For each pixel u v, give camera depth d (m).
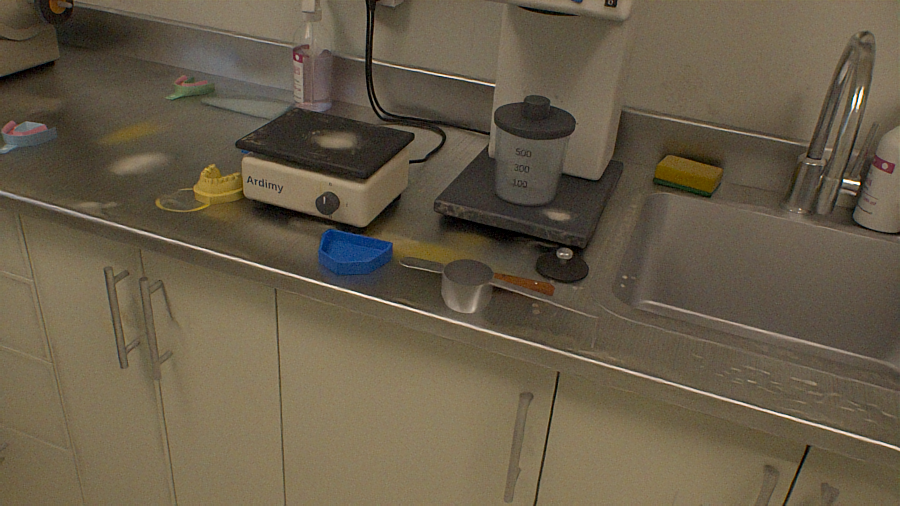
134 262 1.090
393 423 1.045
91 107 1.364
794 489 0.862
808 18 1.166
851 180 1.158
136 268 1.094
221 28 1.551
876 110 1.188
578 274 0.984
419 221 1.088
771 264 1.211
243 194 1.108
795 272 1.203
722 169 1.252
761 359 0.867
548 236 1.044
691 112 1.290
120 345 1.125
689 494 0.917
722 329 1.256
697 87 1.269
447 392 0.985
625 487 0.948
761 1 1.179
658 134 1.291
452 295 0.893
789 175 1.243
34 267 1.176
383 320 0.970
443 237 1.054
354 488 1.134
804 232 1.175
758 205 1.216
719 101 1.266
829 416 0.791
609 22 1.058
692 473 0.902
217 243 0.997
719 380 0.828
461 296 0.888
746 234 1.207
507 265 1.002
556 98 1.133
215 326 1.088
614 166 1.232
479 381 0.957
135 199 1.083
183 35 1.549
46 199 1.064
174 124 1.326
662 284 1.289
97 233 1.038
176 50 1.571
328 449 1.117
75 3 1.615
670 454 0.902
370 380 1.025
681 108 1.293
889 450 0.761
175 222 1.036
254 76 1.531
